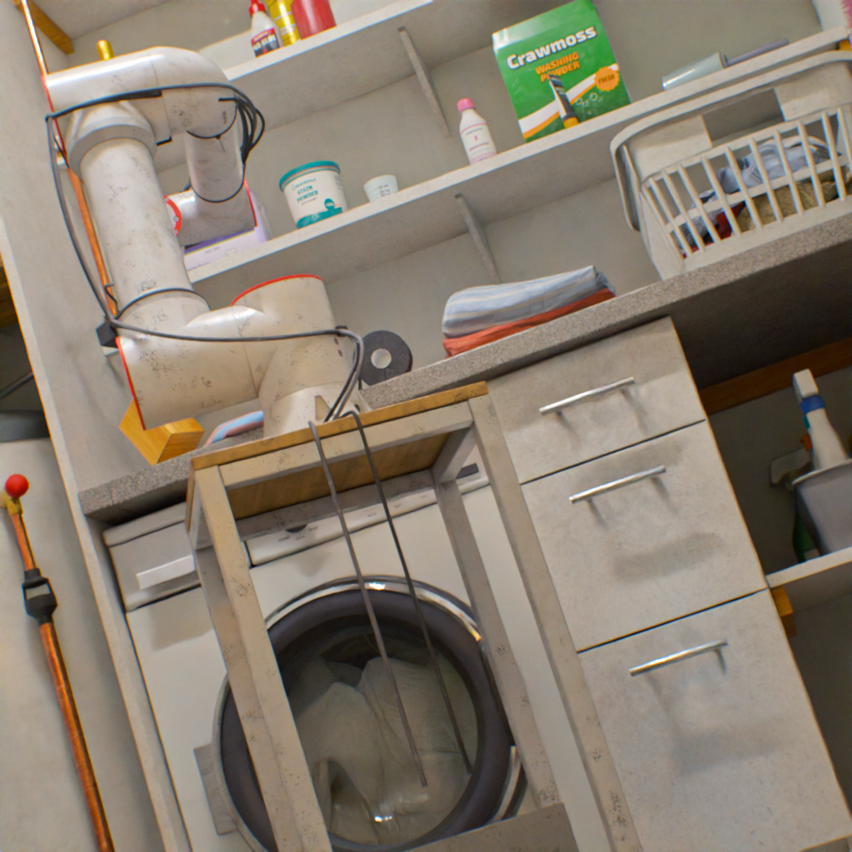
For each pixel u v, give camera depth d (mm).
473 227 3211
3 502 2888
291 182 3250
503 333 2704
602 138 3126
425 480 2397
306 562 2727
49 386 2814
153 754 2690
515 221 3358
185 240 2833
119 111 2396
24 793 2786
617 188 3330
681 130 2721
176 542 2766
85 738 2840
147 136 2413
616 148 2766
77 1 3467
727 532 2591
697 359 2997
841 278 2782
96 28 3585
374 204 3141
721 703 2553
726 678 2558
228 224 2828
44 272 2984
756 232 2697
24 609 2869
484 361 2667
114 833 2809
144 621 2761
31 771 2796
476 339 2709
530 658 2637
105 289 2935
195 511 2182
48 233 3077
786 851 2503
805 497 2651
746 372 3202
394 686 1989
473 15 3283
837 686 3108
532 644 2639
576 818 2586
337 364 2236
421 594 2638
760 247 2614
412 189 3132
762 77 2699
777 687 2542
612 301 2644
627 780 2561
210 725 2714
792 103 2703
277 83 3302
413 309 3369
